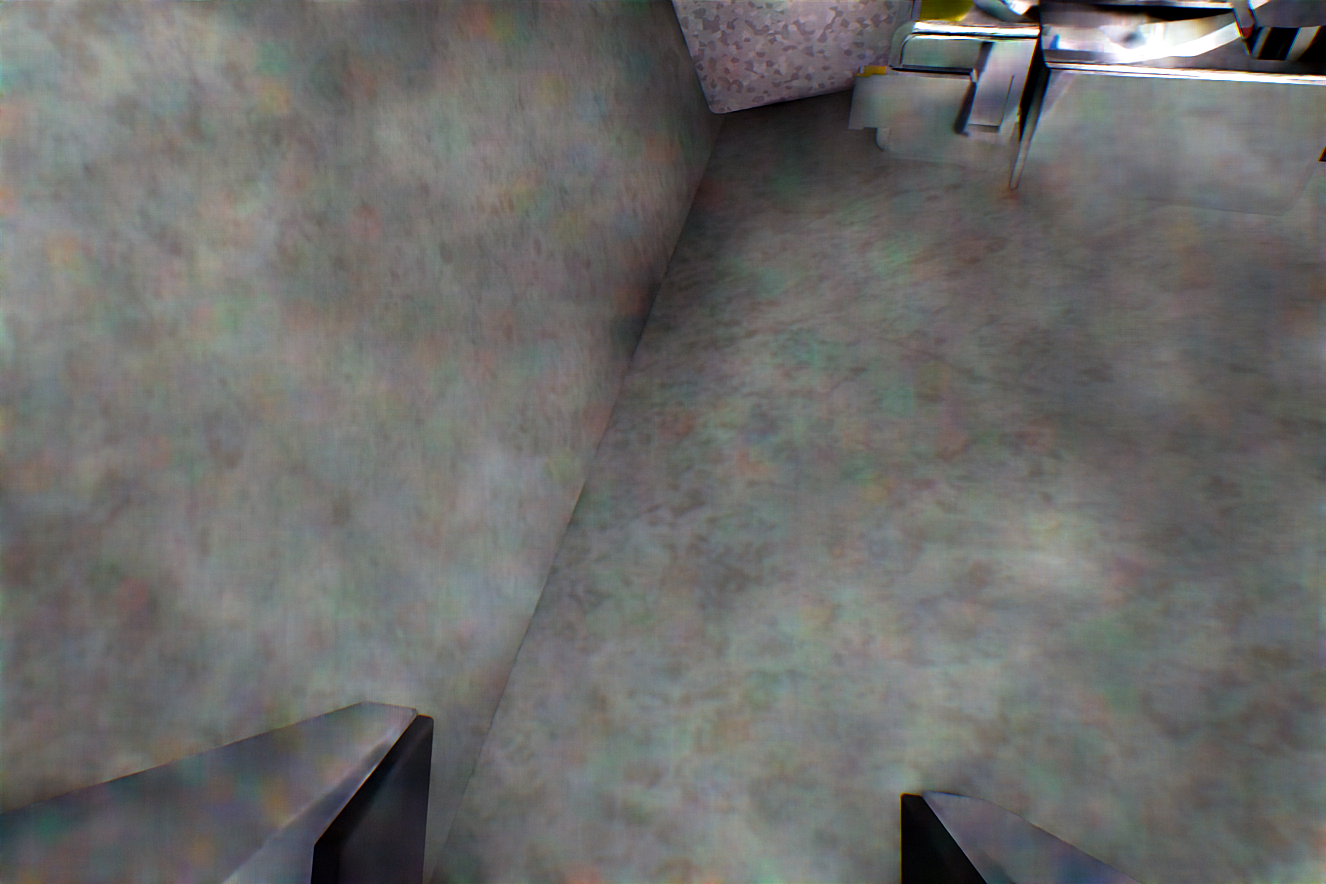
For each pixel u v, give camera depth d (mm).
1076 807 113
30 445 97
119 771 101
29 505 96
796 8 238
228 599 116
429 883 140
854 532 155
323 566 129
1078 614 130
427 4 164
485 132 175
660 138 243
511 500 169
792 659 143
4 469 95
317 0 141
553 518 180
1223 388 147
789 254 220
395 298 148
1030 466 151
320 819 69
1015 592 136
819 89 249
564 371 189
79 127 106
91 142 107
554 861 135
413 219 154
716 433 186
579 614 166
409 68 158
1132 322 164
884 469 162
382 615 138
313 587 127
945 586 141
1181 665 120
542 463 179
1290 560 124
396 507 143
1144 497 139
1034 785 117
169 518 110
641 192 229
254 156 127
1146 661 122
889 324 189
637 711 147
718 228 241
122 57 111
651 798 136
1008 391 164
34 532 97
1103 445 148
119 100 110
